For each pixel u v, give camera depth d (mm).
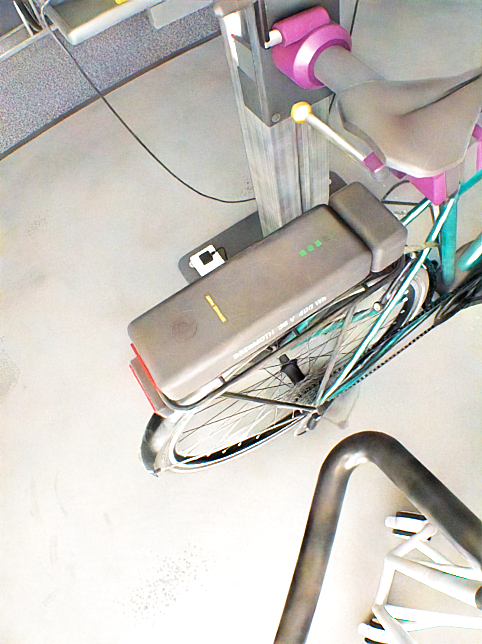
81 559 1316
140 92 2093
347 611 1159
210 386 734
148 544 1312
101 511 1370
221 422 1430
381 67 1942
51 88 2235
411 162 466
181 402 753
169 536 1314
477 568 303
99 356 1579
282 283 602
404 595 1151
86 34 680
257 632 1170
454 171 603
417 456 1301
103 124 2040
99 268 1722
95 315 1645
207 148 1877
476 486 1237
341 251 608
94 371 1560
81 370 1568
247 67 815
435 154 466
